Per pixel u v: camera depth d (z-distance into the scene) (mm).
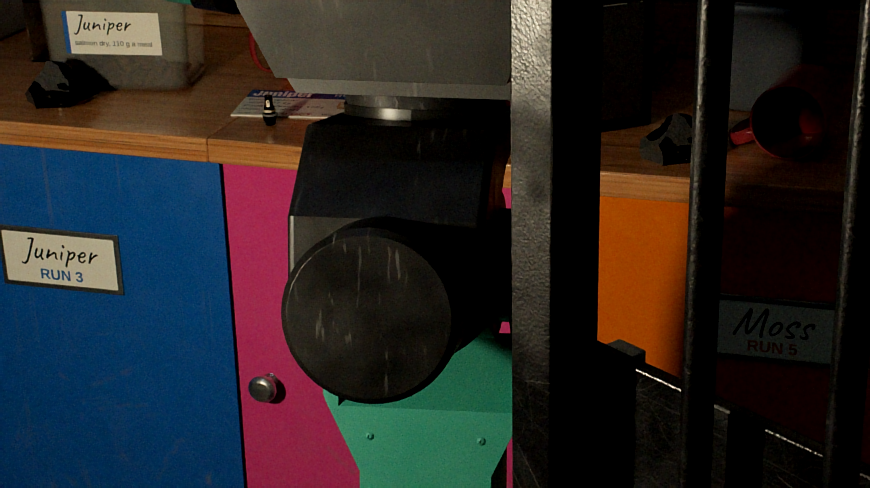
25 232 1887
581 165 596
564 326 615
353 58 1037
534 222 603
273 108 1796
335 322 1003
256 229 1817
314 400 1885
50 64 1847
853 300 504
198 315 1878
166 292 1877
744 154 1714
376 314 1000
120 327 1910
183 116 1832
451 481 1249
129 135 1776
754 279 1697
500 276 1156
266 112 1793
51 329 1934
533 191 598
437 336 999
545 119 582
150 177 1824
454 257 1036
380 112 1130
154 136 1769
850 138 488
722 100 530
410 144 1073
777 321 1705
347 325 1003
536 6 571
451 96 1104
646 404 619
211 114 1840
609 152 1719
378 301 998
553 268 602
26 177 1862
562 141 586
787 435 567
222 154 1758
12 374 1972
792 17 1790
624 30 1745
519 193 605
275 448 1923
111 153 1790
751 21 1806
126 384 1938
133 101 1886
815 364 1714
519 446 647
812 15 1782
